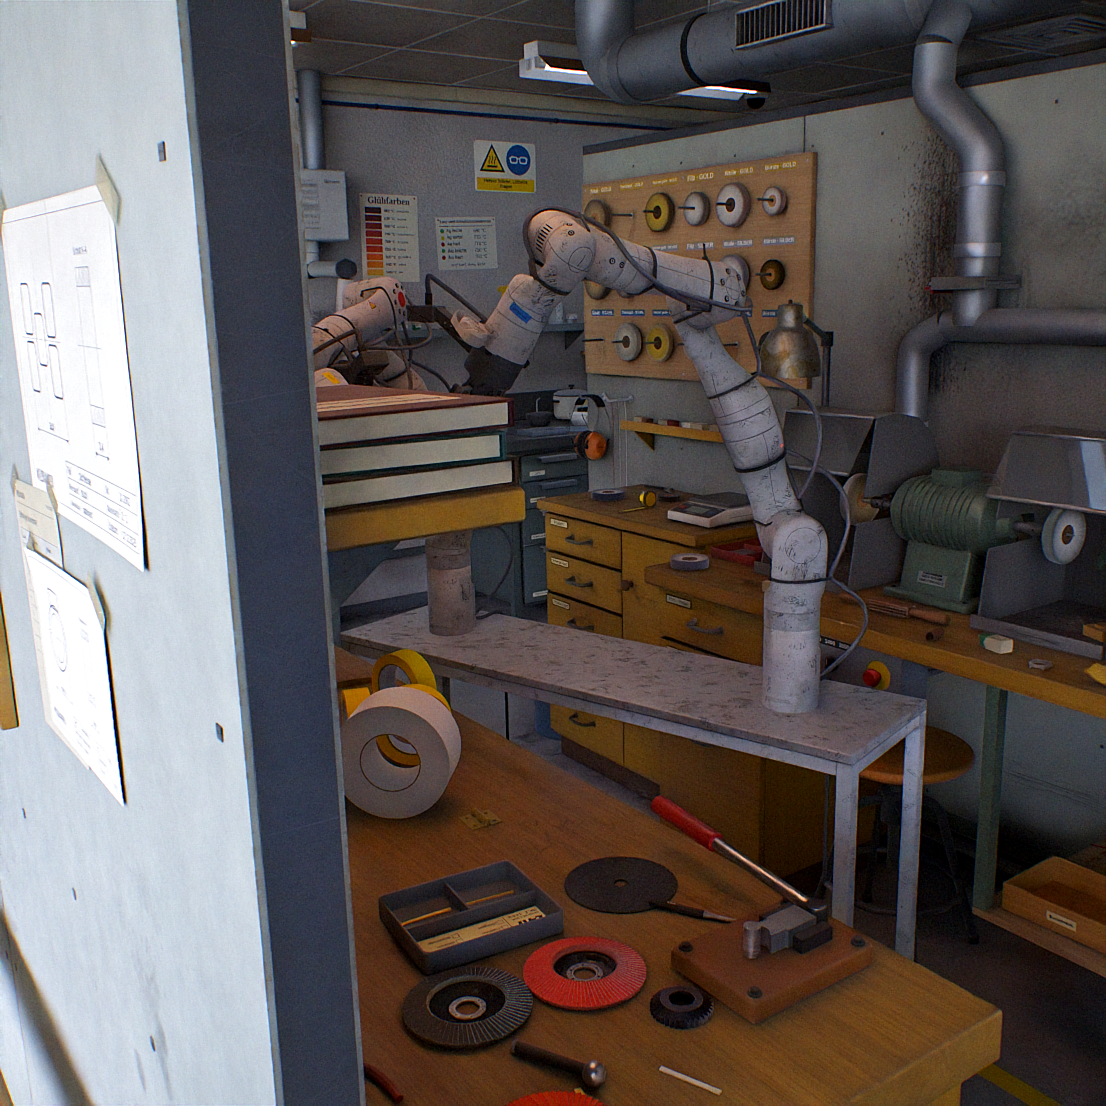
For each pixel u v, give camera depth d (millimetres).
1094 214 2580
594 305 4069
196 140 501
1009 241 2758
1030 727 2910
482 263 5800
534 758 1680
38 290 772
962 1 2725
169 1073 805
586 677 2117
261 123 514
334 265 4943
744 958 1126
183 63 492
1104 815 2779
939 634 2360
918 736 1962
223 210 511
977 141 2658
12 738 1167
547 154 5912
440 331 5504
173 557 611
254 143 513
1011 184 2732
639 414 3990
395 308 2122
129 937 847
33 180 740
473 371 1611
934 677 3130
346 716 1694
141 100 542
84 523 763
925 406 2942
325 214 5082
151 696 691
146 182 554
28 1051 1447
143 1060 872
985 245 2695
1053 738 2861
